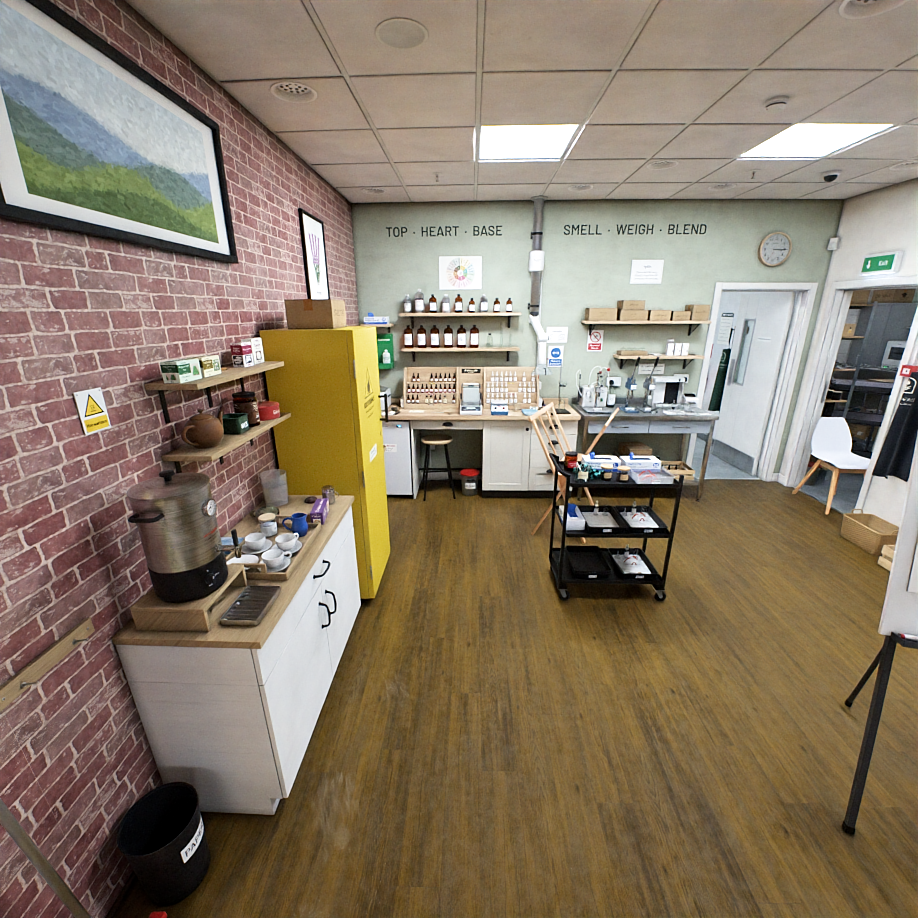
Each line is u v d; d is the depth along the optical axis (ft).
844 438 14.297
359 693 7.295
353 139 8.637
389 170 10.563
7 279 3.529
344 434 8.284
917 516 4.592
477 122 7.968
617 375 15.207
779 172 10.692
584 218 13.645
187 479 4.630
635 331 14.706
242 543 6.335
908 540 4.640
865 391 16.479
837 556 11.212
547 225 13.746
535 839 5.217
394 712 6.941
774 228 13.540
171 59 5.436
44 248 3.842
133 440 4.924
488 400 14.638
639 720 6.756
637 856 5.029
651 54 5.782
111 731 4.595
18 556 3.638
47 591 3.896
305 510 7.607
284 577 5.595
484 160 9.989
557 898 4.667
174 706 4.915
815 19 5.015
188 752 5.156
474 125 8.102
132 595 4.909
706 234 13.669
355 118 7.697
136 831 4.684
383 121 7.835
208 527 4.704
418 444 15.727
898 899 4.562
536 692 7.290
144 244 4.934
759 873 4.838
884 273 11.919
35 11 3.638
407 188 12.145
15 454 3.613
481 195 12.910
